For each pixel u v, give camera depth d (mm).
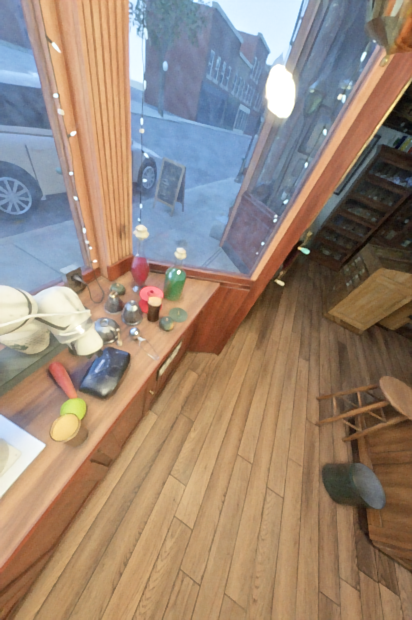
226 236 3433
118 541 1026
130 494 1156
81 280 805
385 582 1187
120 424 800
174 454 1338
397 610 1122
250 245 2893
